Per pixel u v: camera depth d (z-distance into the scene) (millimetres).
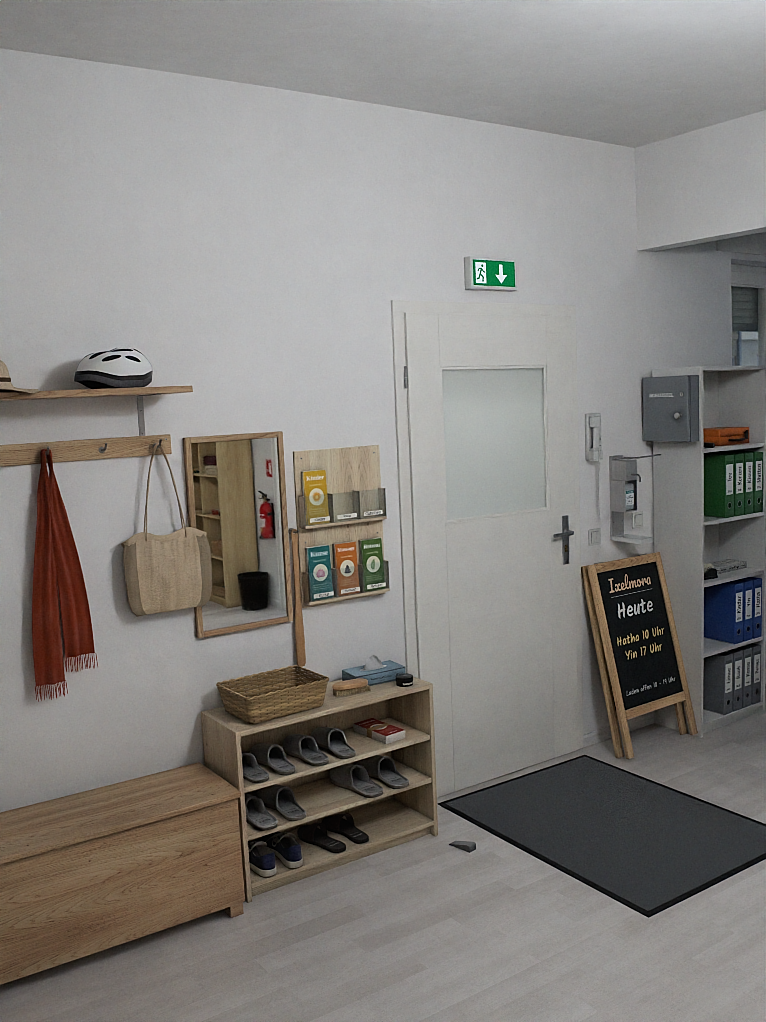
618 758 4580
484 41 3161
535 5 2870
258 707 3388
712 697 4966
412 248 3960
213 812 3214
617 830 3821
